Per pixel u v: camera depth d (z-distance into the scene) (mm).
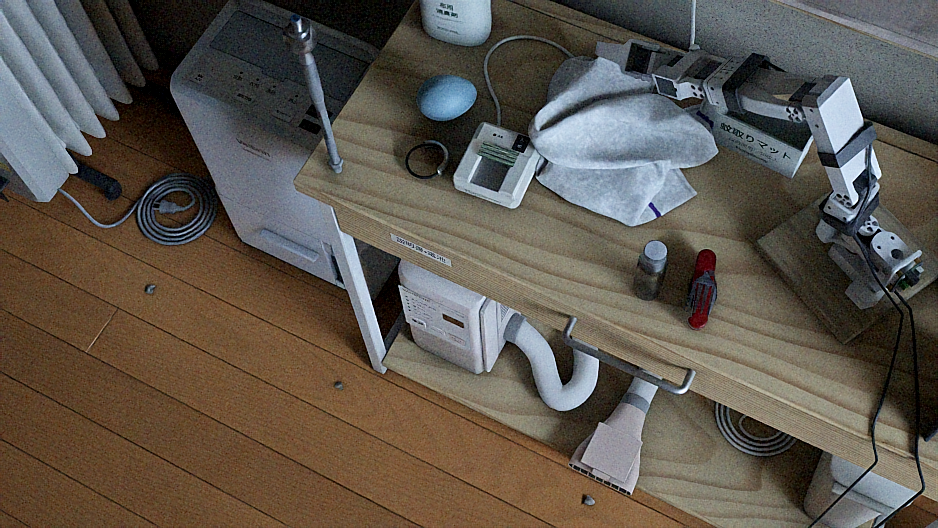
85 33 2000
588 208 1351
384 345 1994
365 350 2042
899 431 1215
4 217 2205
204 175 2231
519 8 1506
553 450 1940
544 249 1336
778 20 1362
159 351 2058
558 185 1355
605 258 1327
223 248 2152
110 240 2171
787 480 1833
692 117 1411
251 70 1673
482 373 1942
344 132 1425
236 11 1719
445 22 1443
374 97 1449
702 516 1813
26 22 1845
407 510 1902
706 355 1265
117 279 2131
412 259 1474
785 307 1288
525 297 1397
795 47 1388
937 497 1303
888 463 1289
